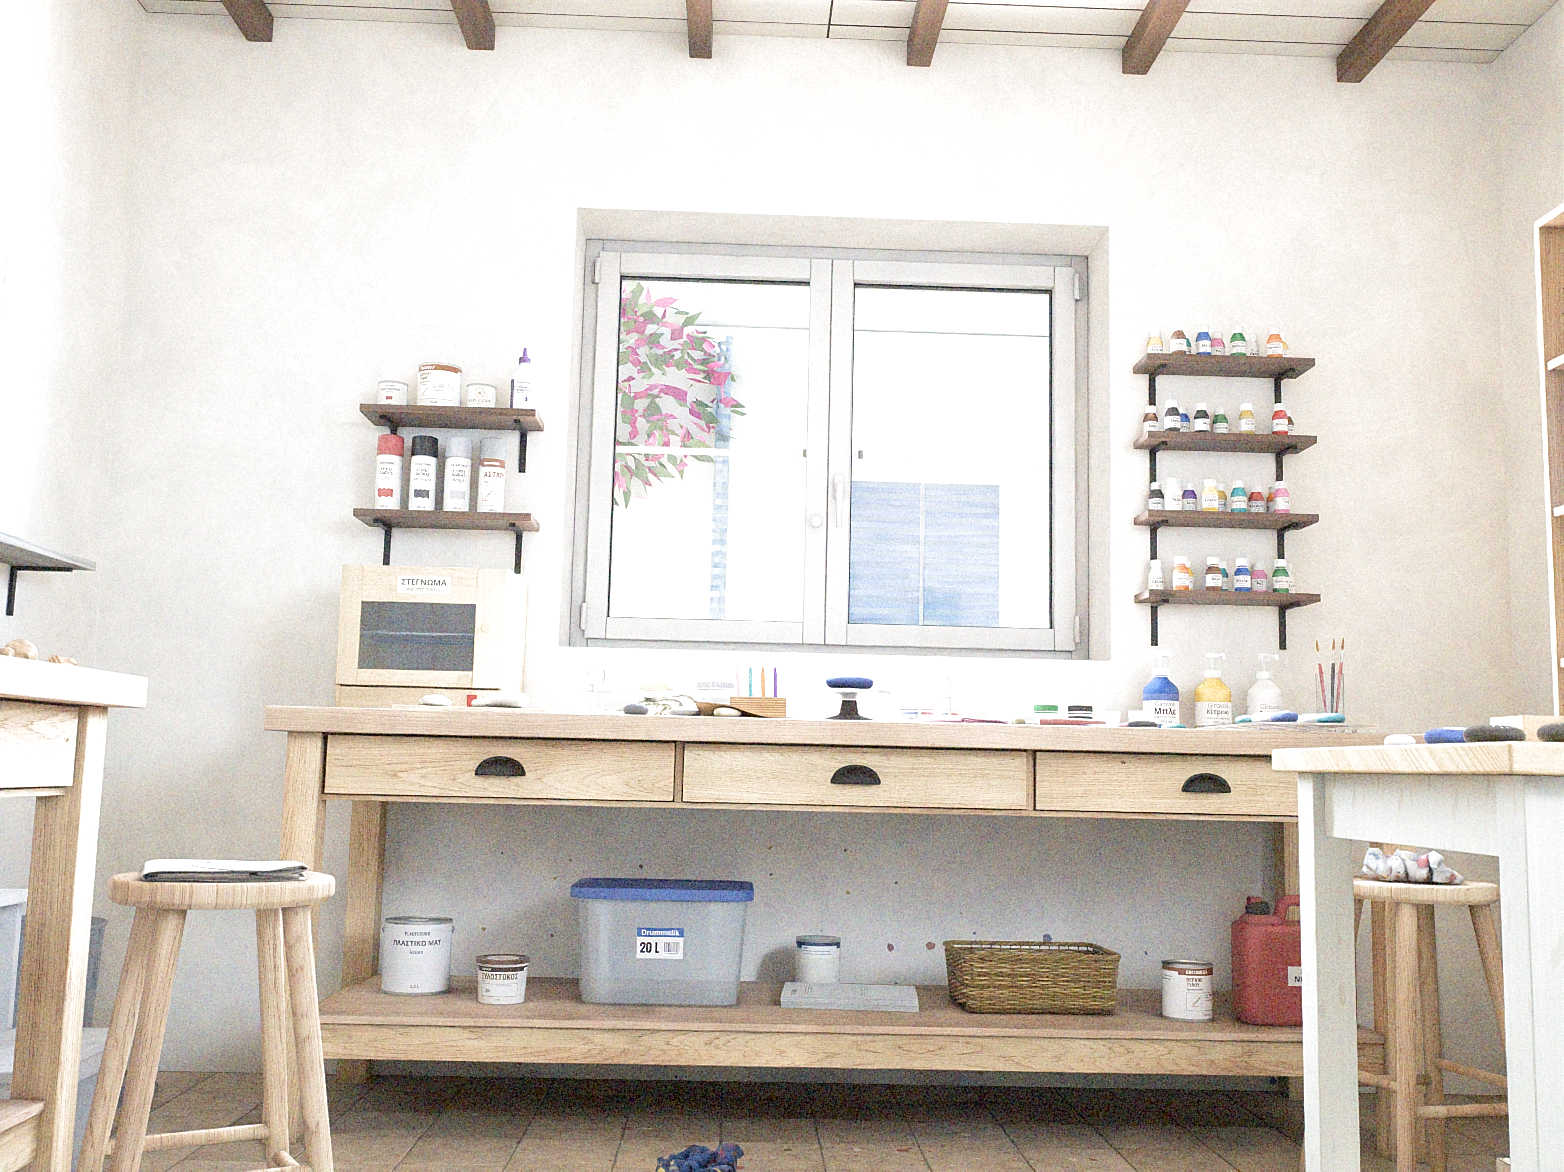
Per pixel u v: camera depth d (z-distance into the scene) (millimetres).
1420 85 3933
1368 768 1642
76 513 3519
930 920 3620
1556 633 2985
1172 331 3726
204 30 3847
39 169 3288
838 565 3931
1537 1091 1332
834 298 4023
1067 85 3902
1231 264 3854
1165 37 3708
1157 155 3885
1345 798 1796
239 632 3655
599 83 3862
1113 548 3750
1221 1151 3002
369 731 2942
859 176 3853
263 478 3705
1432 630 3749
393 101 3839
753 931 3604
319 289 3770
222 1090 3334
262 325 3754
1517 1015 1365
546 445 3738
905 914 3620
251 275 3769
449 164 3822
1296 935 3085
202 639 3650
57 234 3383
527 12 3798
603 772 3001
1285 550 3764
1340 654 3734
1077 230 3895
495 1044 2940
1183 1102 3449
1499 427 3822
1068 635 3927
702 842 3626
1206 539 3761
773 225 3911
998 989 3137
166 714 3625
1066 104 3895
